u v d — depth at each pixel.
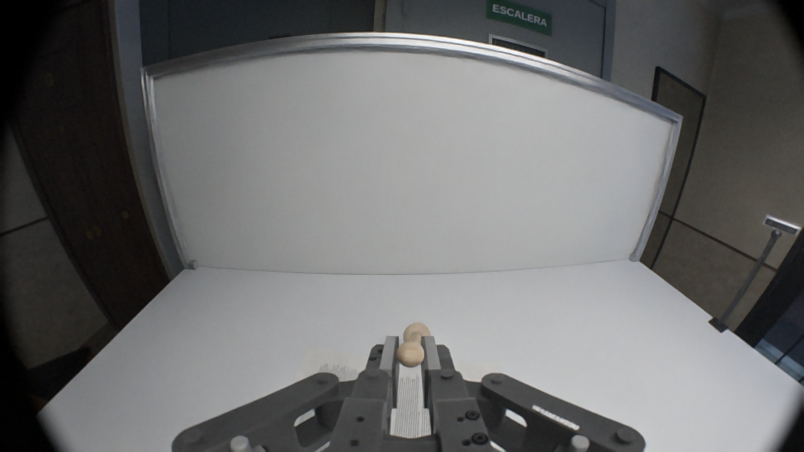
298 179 0.629
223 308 0.544
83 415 0.193
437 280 0.766
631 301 0.647
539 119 0.631
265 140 0.573
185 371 0.350
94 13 0.427
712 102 0.928
